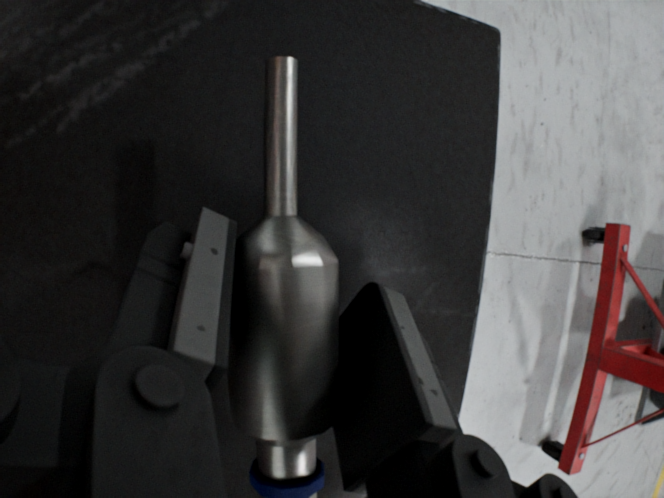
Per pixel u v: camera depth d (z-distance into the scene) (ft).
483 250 0.389
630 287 4.550
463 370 0.392
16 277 0.279
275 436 0.236
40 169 0.281
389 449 0.212
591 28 4.172
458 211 0.378
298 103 0.333
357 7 0.341
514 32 3.845
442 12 0.364
